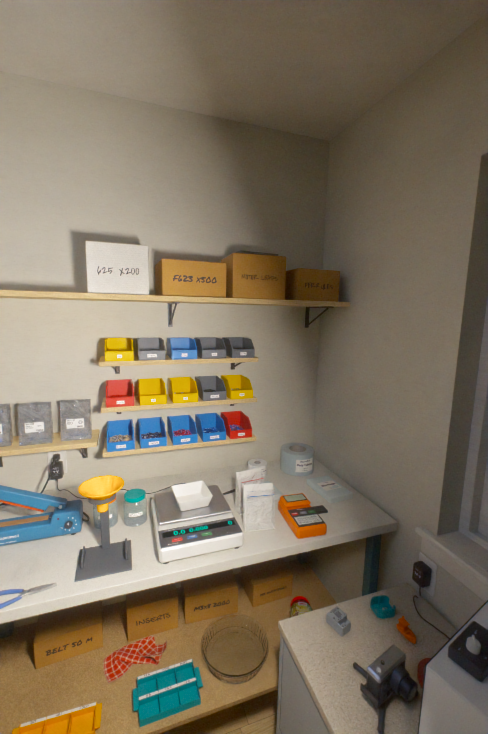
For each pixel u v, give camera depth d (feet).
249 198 4.990
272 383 5.563
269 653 4.416
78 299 4.122
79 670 4.166
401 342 4.030
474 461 3.545
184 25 3.198
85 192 4.308
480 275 3.299
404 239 3.940
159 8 3.026
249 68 3.739
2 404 4.152
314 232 5.404
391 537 4.289
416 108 3.729
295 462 5.170
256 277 4.420
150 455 5.085
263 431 5.642
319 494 4.691
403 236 3.952
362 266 4.636
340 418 5.220
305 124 4.816
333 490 4.642
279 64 3.671
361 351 4.711
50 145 4.118
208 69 3.768
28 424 4.121
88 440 4.356
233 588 4.922
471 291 3.292
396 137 4.005
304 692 3.026
